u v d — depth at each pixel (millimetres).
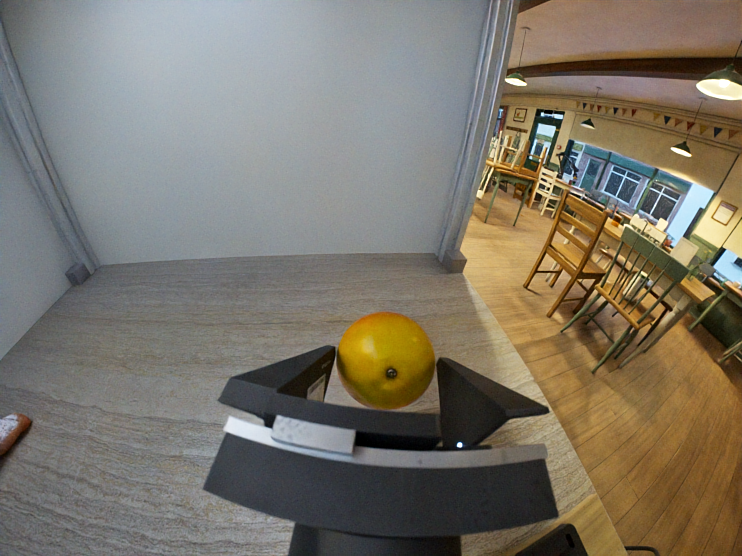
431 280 446
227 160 321
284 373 82
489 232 2665
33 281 187
